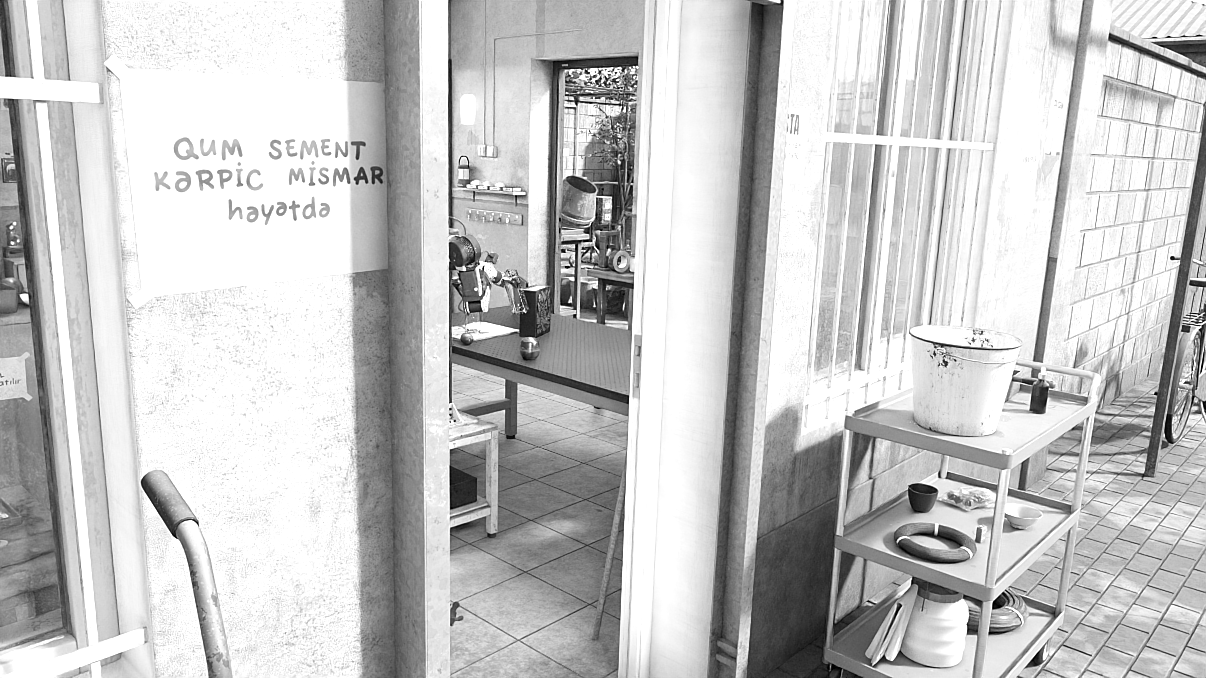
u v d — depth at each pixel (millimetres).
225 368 1320
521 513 3866
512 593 3178
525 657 2786
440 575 1572
